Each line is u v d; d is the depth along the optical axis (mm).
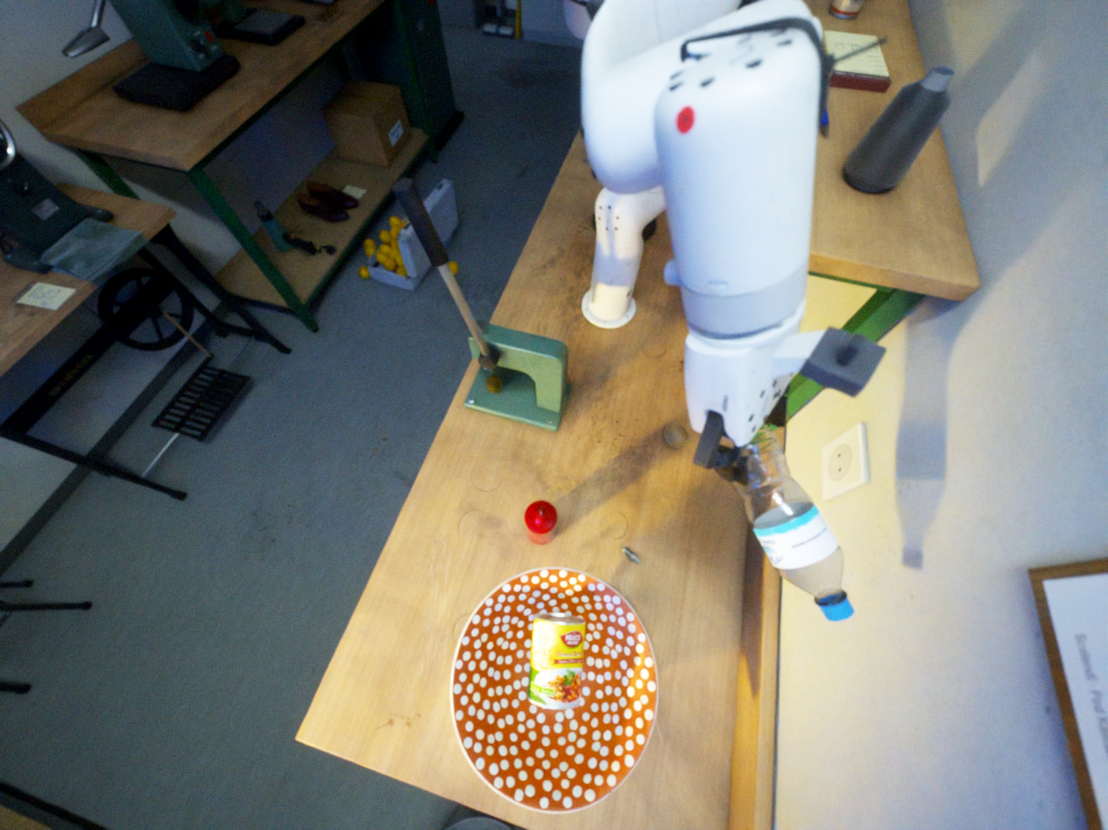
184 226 1818
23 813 1137
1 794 1176
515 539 732
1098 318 299
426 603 682
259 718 1336
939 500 392
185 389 1774
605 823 560
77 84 1374
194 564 1550
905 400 472
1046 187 367
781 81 172
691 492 776
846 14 668
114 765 1277
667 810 567
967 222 449
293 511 1647
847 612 375
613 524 746
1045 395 321
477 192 2584
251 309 2123
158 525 1614
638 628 588
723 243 221
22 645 1421
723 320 258
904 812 346
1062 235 341
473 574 704
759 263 225
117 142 1294
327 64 2312
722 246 222
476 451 808
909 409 462
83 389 1618
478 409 837
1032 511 309
